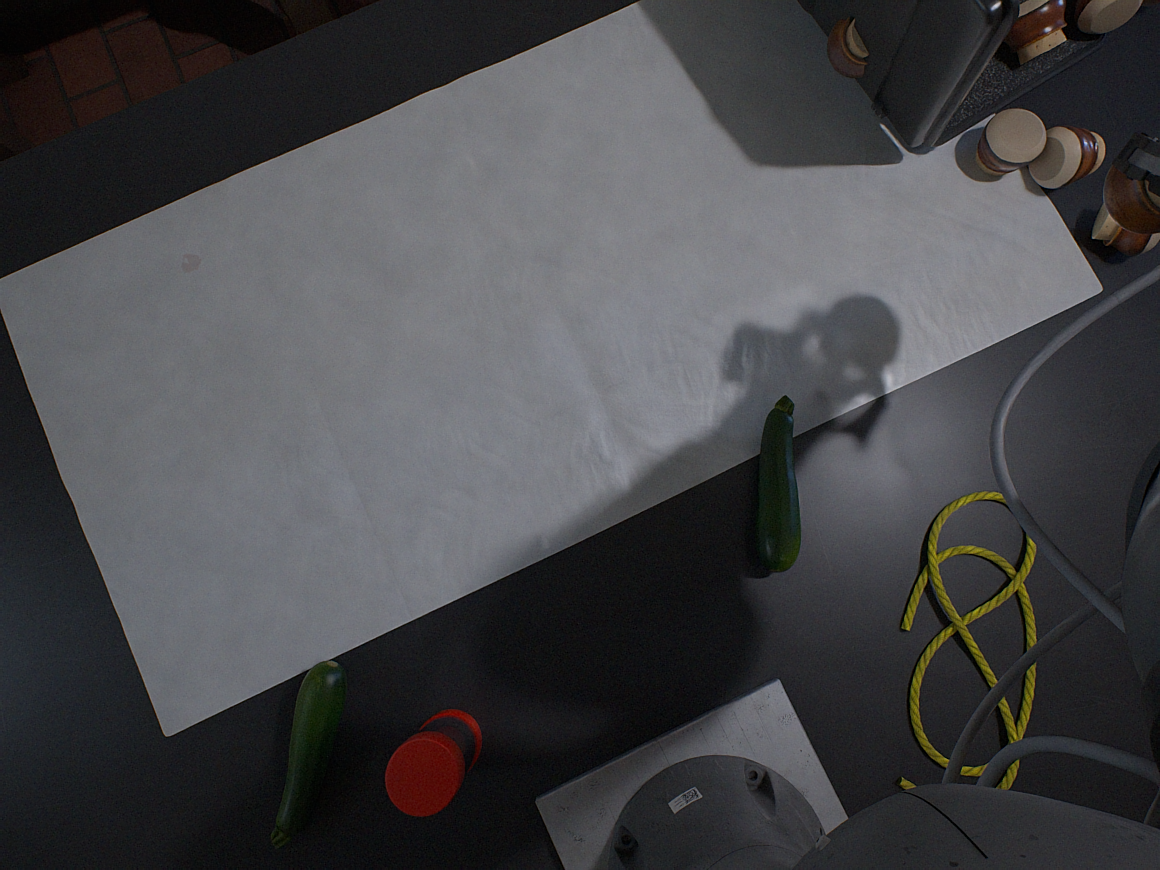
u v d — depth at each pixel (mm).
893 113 902
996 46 700
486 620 881
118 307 939
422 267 944
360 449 909
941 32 729
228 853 846
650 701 867
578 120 972
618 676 871
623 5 997
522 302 935
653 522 897
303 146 969
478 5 998
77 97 1747
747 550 892
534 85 980
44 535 899
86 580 891
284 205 957
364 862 843
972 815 154
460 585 887
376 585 886
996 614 879
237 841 847
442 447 910
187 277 944
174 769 859
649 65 983
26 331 935
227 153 969
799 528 853
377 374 923
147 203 960
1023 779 852
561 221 950
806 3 920
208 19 1774
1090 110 972
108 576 890
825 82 978
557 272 940
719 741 845
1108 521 894
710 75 980
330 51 990
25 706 870
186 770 859
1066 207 952
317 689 820
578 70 983
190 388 922
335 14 1774
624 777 840
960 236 945
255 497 903
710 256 943
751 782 826
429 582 886
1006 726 850
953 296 935
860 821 176
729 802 753
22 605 887
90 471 906
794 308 933
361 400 916
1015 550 890
